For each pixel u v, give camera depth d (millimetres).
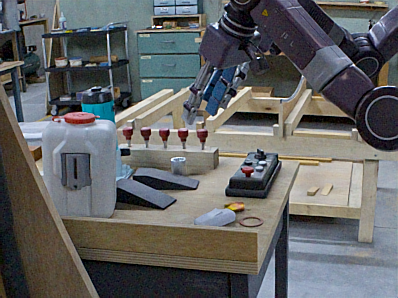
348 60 801
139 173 1058
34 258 800
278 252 1305
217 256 808
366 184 2596
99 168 875
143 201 982
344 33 1201
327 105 3237
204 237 795
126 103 5467
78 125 853
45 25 7033
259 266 818
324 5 4811
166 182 1056
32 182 736
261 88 4892
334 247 2690
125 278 884
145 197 985
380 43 1230
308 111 3271
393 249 2682
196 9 4828
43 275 814
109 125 884
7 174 735
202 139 1160
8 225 637
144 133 1166
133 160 1191
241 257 803
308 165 3262
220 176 1137
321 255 2612
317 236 2797
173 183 1057
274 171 1121
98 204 904
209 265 818
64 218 817
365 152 2482
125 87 5478
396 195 3339
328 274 2450
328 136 2471
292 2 804
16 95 3536
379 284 2378
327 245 2708
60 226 773
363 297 2281
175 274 865
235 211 965
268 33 814
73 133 835
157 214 956
